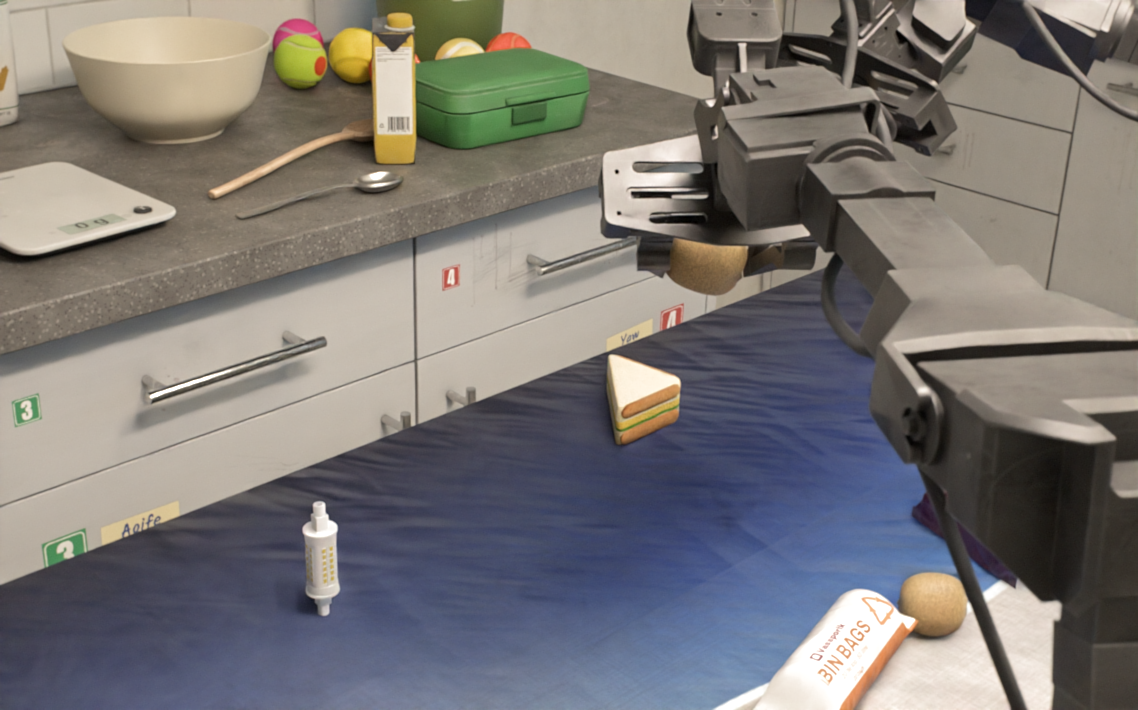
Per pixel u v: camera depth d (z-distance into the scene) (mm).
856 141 660
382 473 1346
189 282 1423
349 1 2226
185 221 1518
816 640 1042
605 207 846
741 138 674
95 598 1157
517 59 1853
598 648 1120
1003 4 966
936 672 1107
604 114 1921
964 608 1130
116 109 1697
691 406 1486
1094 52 976
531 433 1424
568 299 1870
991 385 462
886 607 1086
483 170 1698
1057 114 2601
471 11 2028
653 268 888
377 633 1128
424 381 1738
